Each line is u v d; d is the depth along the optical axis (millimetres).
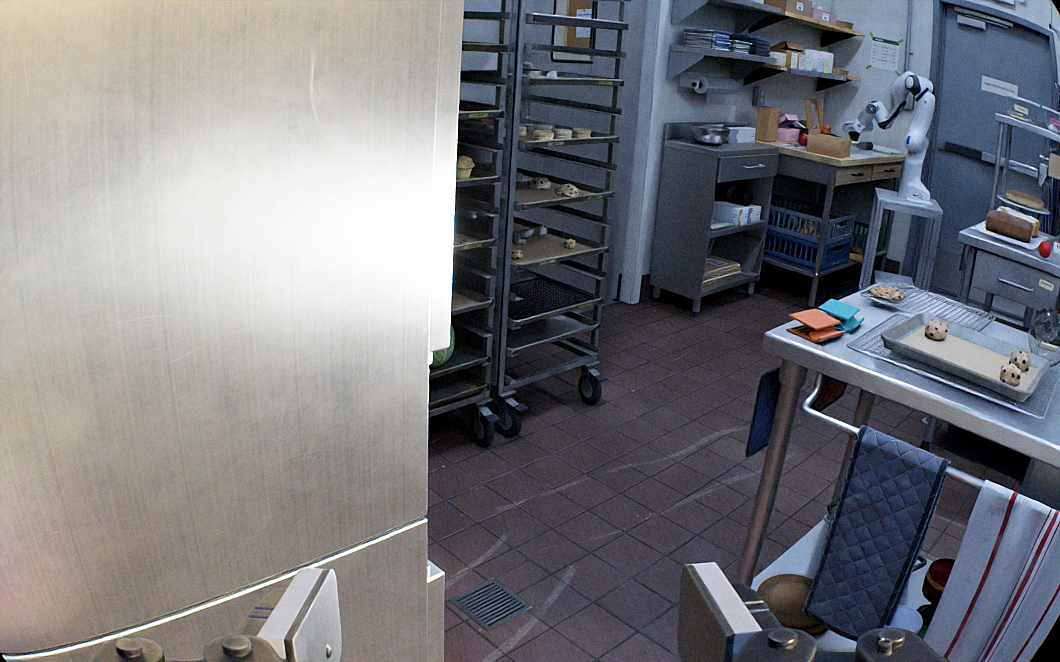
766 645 117
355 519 667
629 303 4336
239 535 586
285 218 538
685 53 3865
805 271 4377
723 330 4040
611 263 4223
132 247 465
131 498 510
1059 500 1077
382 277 613
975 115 4523
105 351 470
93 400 472
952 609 1168
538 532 2325
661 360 3620
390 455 674
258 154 509
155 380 502
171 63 445
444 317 711
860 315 1581
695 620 147
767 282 4908
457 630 1899
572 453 2786
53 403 450
